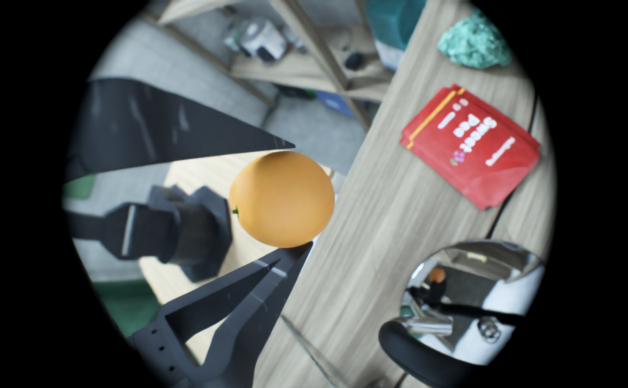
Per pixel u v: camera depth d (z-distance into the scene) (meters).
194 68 1.035
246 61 1.069
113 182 0.948
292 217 0.087
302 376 0.224
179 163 0.569
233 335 0.071
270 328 0.086
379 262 0.208
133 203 0.338
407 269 0.195
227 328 0.074
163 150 0.051
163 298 0.510
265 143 0.084
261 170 0.091
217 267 0.411
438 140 0.196
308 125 1.322
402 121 0.221
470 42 0.175
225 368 0.060
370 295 0.207
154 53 0.867
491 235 0.168
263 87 1.405
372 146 0.233
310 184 0.091
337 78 0.673
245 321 0.076
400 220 0.206
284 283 0.094
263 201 0.086
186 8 0.607
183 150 0.057
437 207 0.191
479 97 0.186
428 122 0.203
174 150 0.055
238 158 0.447
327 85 0.784
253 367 0.075
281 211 0.085
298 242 0.096
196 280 0.438
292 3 0.440
